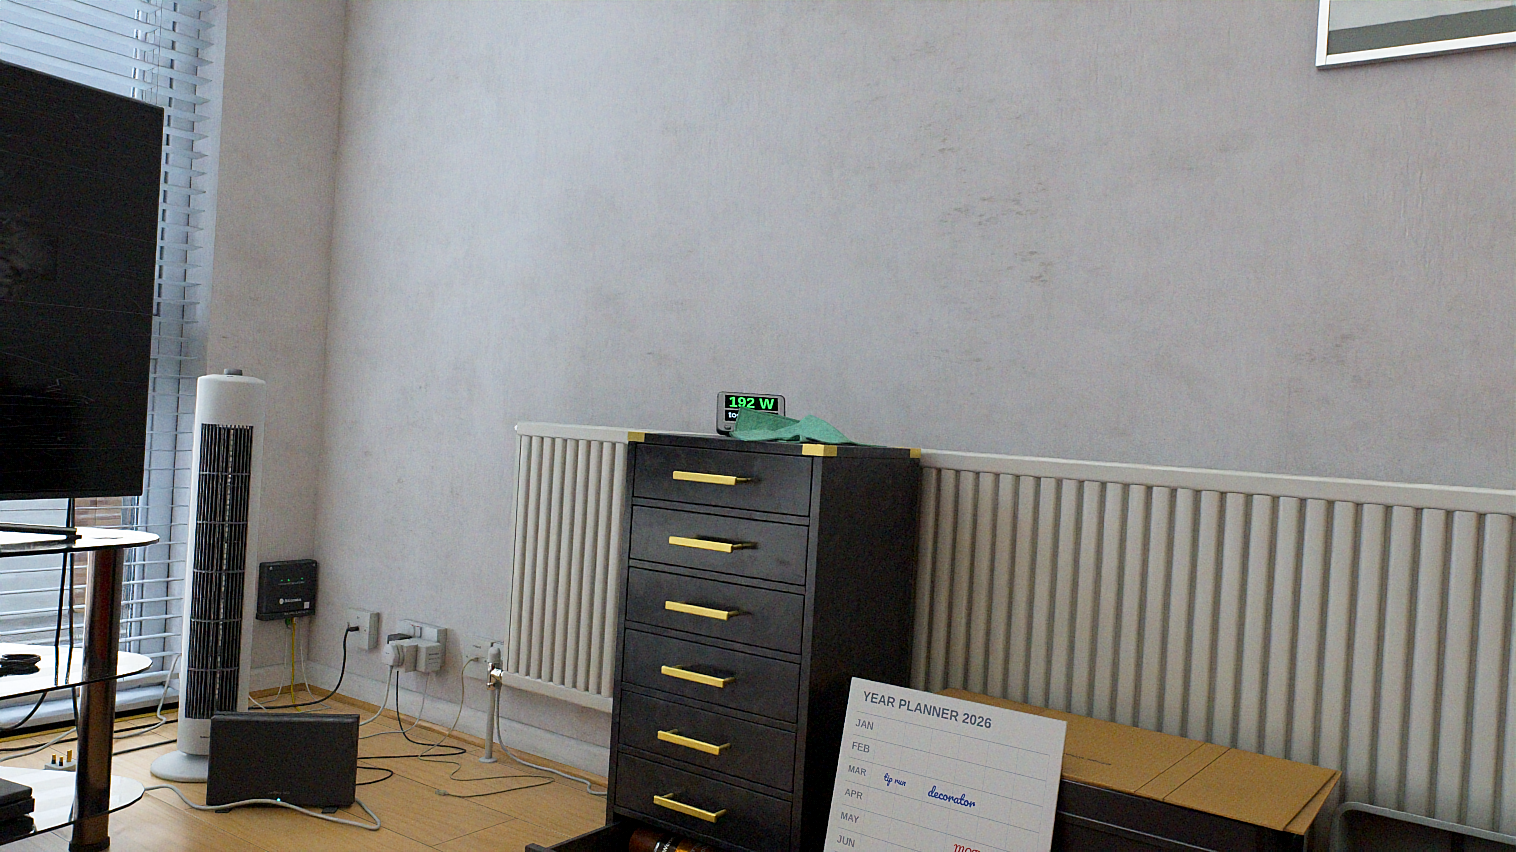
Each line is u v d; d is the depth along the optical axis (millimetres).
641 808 1726
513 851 1913
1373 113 1532
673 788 1691
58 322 1866
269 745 2037
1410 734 1408
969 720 1425
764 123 2120
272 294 2777
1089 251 1753
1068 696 1665
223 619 2200
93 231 1909
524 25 2508
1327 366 1555
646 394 2269
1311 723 1472
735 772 1626
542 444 2316
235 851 1845
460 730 2538
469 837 1963
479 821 2041
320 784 2051
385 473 2745
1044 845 1338
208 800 2023
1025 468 1707
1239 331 1622
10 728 1956
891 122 1963
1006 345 1827
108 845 1831
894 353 1945
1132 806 1302
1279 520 1502
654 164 2275
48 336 1853
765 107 2120
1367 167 1534
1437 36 1478
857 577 1649
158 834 1896
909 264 1934
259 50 2718
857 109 2003
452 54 2647
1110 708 1627
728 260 2159
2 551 1610
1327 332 1556
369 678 2752
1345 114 1552
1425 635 1401
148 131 1986
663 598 1714
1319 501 1474
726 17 2180
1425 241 1492
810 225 2053
